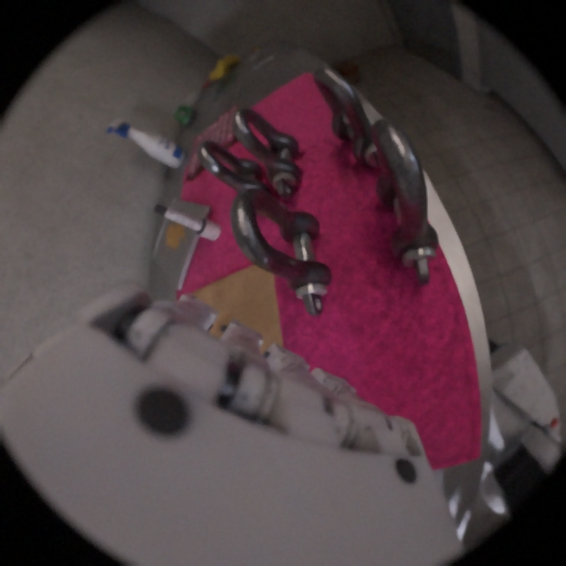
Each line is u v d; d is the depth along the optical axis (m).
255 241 0.121
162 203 0.529
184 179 0.458
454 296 0.134
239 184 0.221
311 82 0.278
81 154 0.311
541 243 0.487
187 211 0.381
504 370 0.361
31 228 0.199
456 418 0.109
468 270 0.133
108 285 0.373
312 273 0.166
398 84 1.051
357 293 0.183
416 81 0.957
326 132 0.235
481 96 0.631
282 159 0.208
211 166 0.190
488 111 0.627
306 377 0.053
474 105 0.690
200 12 0.636
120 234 0.424
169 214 0.242
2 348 0.099
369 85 1.206
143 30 0.406
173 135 0.647
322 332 0.195
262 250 0.125
